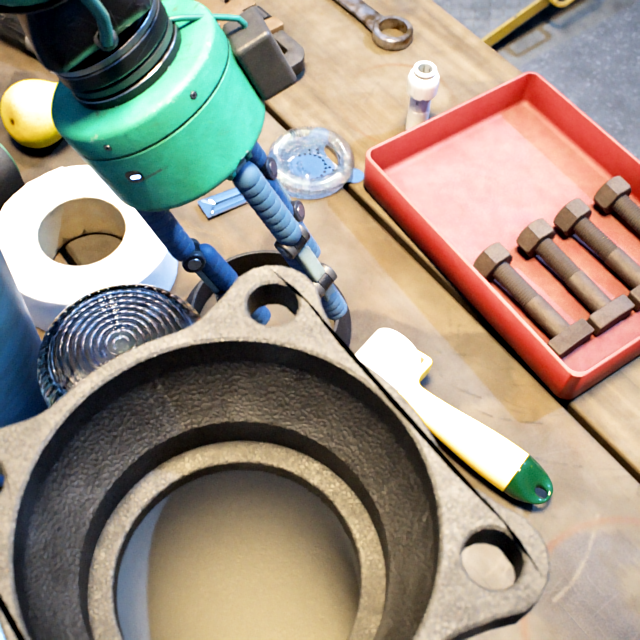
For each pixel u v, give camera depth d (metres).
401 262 0.833
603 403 0.755
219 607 0.462
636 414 0.750
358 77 0.971
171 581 0.436
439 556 0.314
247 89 0.464
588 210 0.825
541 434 0.738
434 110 0.945
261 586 0.468
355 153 0.908
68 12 0.394
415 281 0.821
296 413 0.384
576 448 0.731
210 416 0.387
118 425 0.368
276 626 0.475
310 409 0.380
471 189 0.878
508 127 0.927
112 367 0.352
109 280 0.748
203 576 0.452
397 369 0.719
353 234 0.850
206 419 0.387
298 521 0.436
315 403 0.378
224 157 0.457
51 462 0.344
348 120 0.934
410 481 0.352
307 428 0.385
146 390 0.370
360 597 0.369
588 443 0.734
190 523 0.430
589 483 0.714
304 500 0.416
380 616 0.364
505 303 0.754
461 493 0.326
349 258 0.834
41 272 0.751
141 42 0.420
